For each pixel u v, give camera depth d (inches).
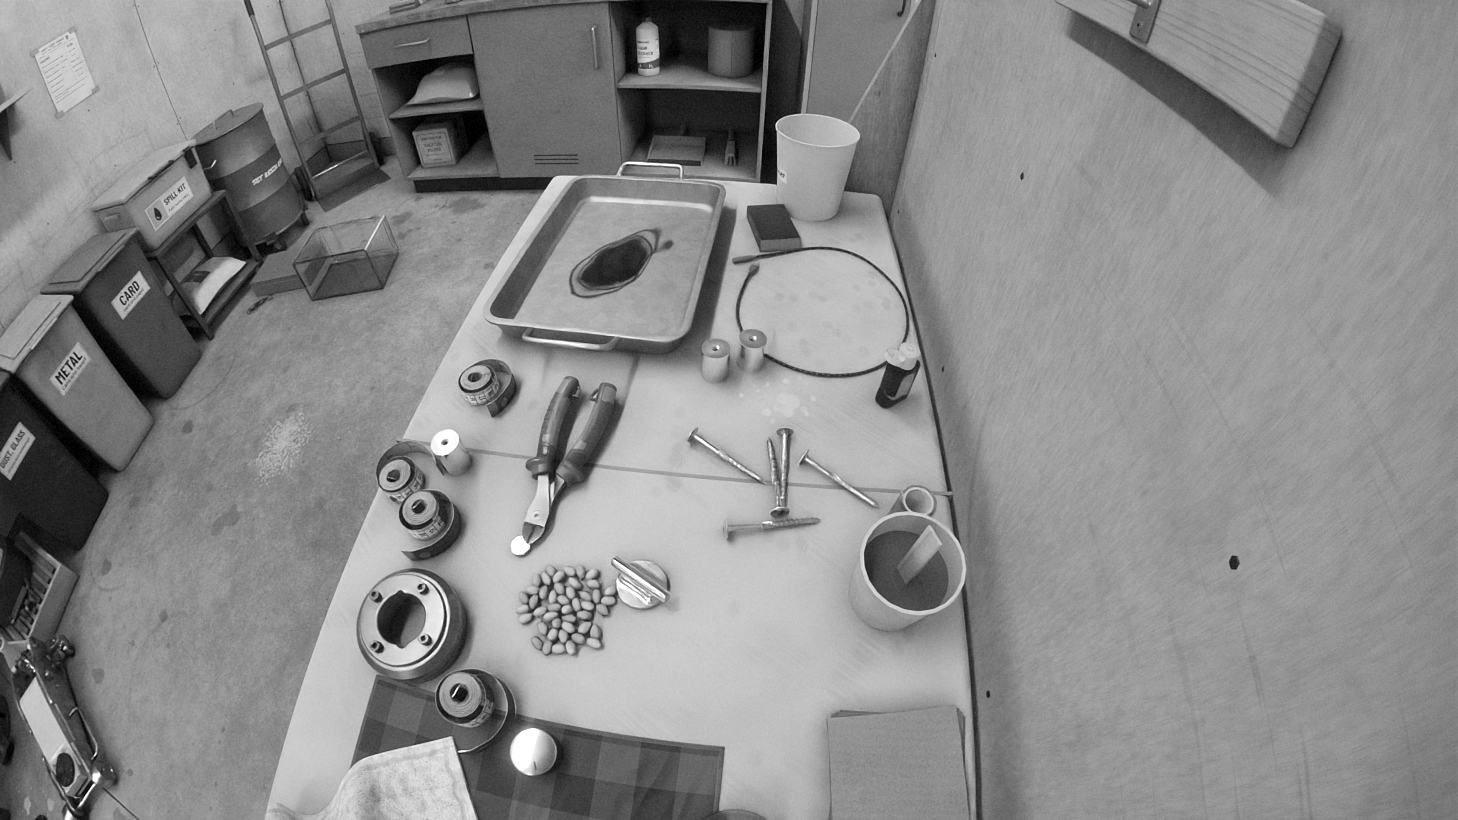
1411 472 3.67
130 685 32.29
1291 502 6.23
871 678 15.95
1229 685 6.65
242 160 67.84
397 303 72.37
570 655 16.40
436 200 92.12
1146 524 10.54
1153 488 10.49
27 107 31.60
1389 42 3.15
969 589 20.37
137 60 49.40
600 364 25.07
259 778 30.52
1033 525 16.18
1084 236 14.22
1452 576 2.54
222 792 28.51
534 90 75.97
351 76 92.41
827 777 13.84
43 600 31.82
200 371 62.97
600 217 33.28
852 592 17.31
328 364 64.19
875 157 36.04
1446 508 2.90
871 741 13.99
